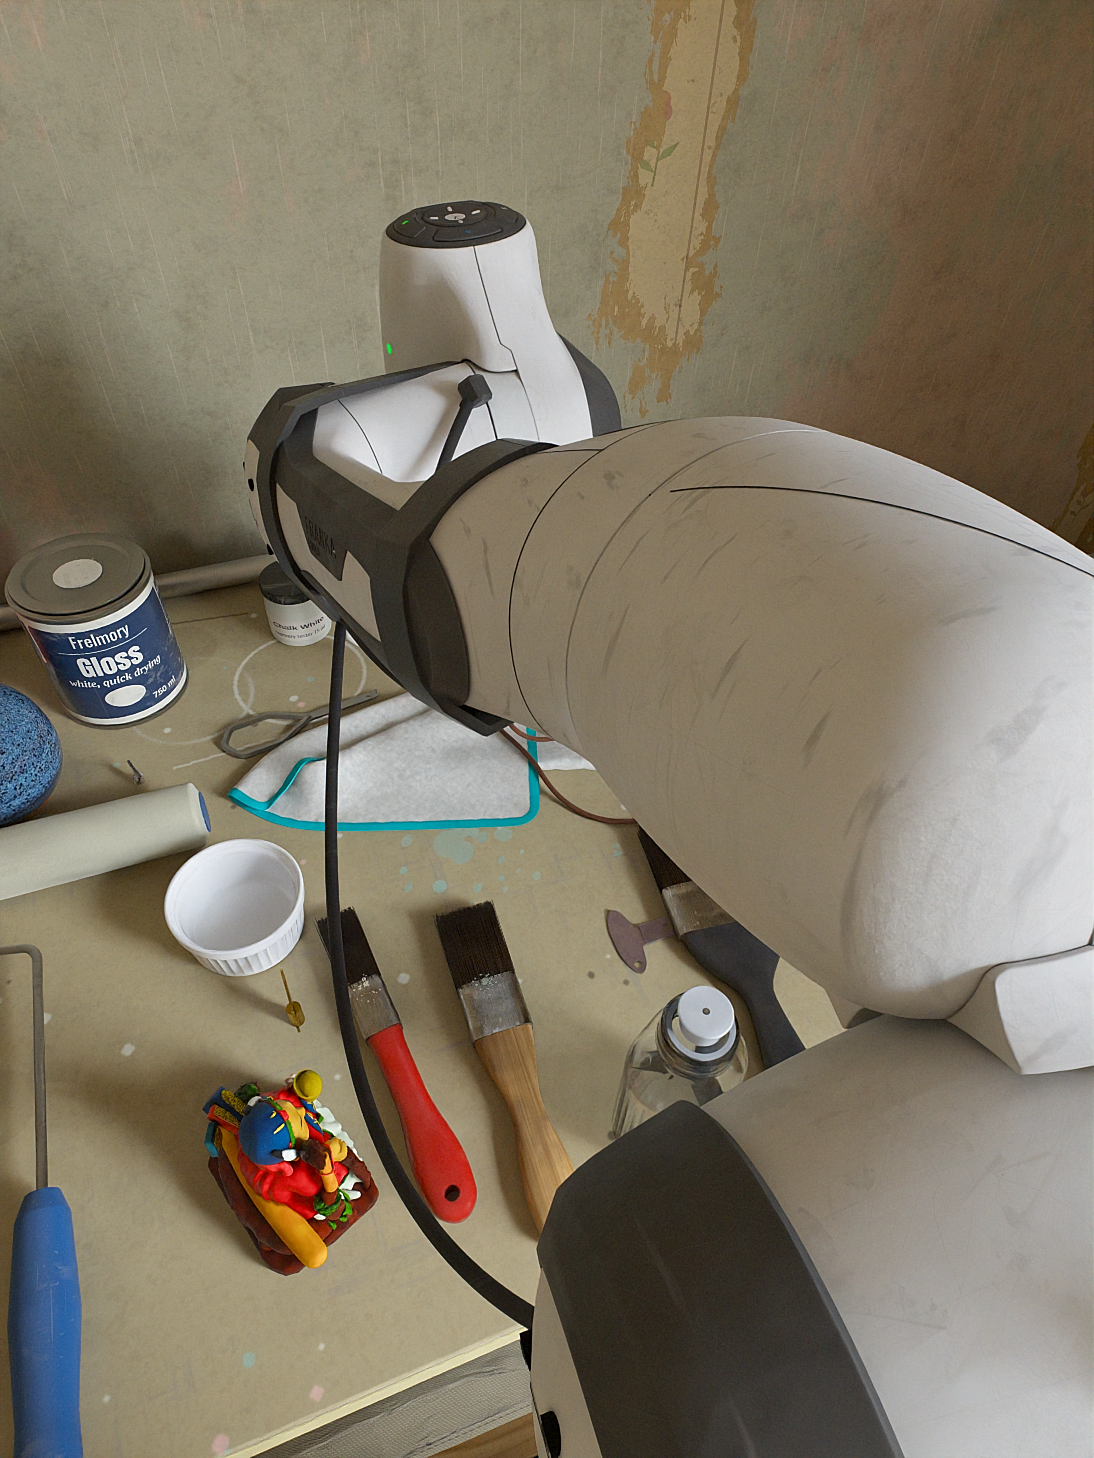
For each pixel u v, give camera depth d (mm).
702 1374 128
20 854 619
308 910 648
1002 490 1298
